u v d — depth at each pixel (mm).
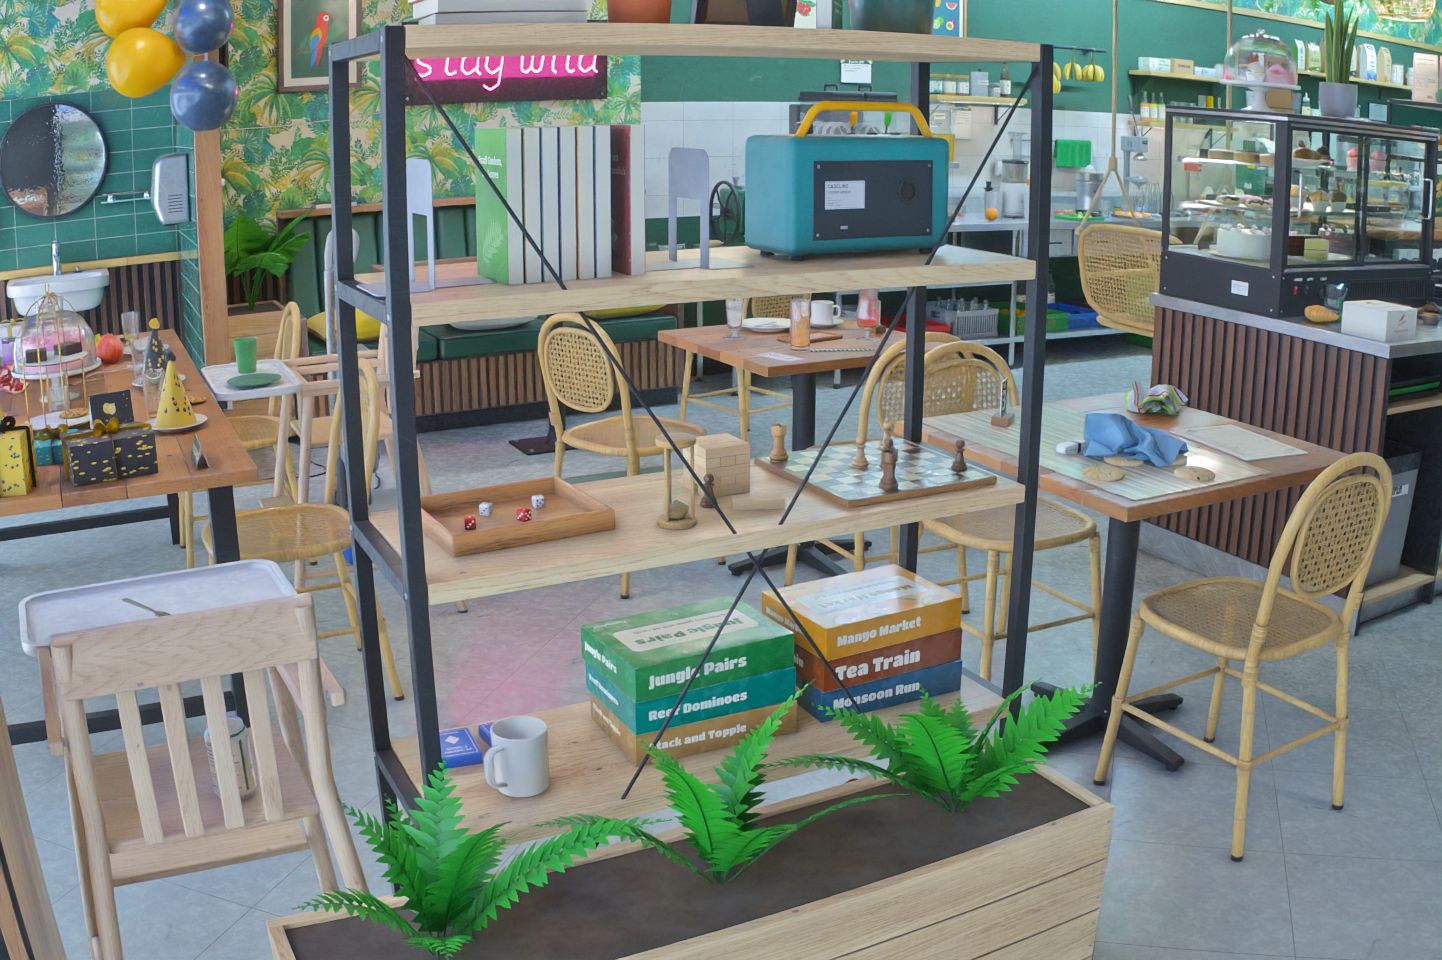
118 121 5668
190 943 2336
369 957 1584
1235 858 2651
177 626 1610
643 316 6656
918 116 2003
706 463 2011
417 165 1677
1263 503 4099
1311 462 2894
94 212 5718
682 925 1685
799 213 1912
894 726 2114
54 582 4218
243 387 3690
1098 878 1976
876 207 1978
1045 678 3605
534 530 1812
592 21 6684
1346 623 2752
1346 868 2587
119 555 4507
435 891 1533
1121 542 3118
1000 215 7843
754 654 2030
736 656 2014
